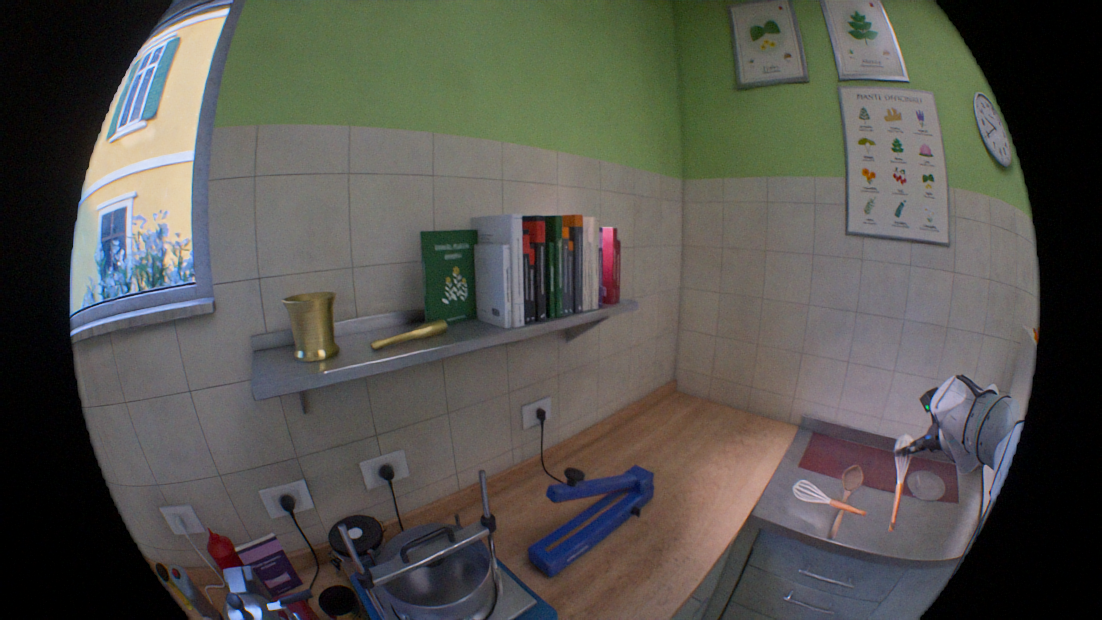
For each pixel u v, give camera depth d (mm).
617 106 1220
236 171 512
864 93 920
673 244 1590
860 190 1030
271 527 597
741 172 1382
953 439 370
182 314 454
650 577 707
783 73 1144
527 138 977
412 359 610
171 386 449
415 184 783
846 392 1157
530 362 1097
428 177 802
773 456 1135
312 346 545
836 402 1190
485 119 877
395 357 588
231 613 232
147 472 367
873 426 1067
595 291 940
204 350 506
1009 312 544
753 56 1215
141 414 382
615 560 771
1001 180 487
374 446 784
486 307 816
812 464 1041
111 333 325
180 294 496
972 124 555
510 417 1070
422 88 748
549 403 1164
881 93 866
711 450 1226
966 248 727
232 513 530
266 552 522
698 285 1616
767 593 834
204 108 459
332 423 710
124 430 331
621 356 1419
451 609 432
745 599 893
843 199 1093
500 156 927
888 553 542
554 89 1015
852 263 1104
